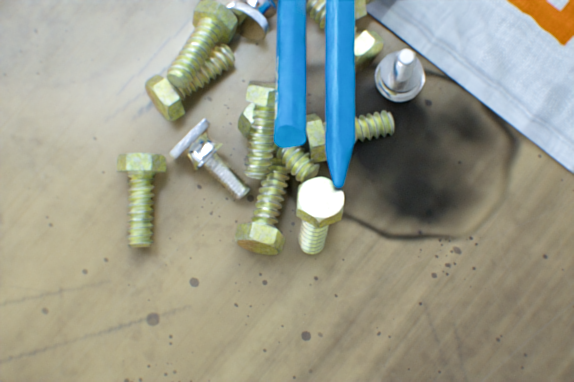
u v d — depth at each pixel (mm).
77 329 463
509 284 467
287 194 473
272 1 473
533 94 479
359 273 468
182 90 469
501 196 474
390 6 485
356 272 468
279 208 466
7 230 470
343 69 445
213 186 473
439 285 467
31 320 464
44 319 464
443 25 484
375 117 471
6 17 485
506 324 465
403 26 483
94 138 476
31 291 466
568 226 472
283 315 465
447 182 474
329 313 465
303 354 462
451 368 462
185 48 463
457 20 484
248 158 457
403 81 469
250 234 452
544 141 476
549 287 467
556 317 465
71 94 479
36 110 478
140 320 464
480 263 469
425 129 477
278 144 427
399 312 465
